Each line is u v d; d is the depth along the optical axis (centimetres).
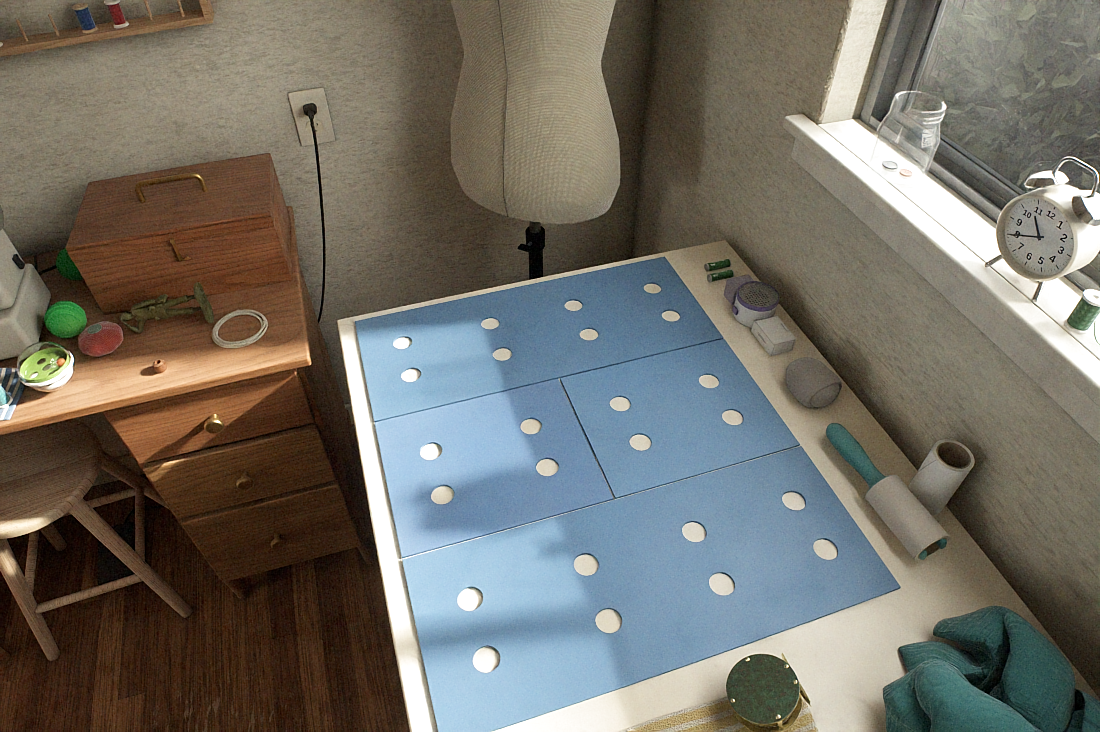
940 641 80.9
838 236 106.9
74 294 128.3
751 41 116.4
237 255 123.4
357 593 167.0
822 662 79.5
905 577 86.8
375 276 171.7
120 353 117.2
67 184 133.4
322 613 163.4
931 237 84.8
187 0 118.8
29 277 119.6
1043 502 80.8
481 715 75.5
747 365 112.9
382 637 159.4
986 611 77.8
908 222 87.5
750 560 88.4
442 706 76.2
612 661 79.6
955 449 89.3
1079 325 72.1
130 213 120.0
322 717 147.0
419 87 142.9
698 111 139.4
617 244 188.9
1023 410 80.9
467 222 169.3
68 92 122.4
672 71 145.8
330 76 135.8
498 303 123.2
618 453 100.3
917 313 94.4
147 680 151.9
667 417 104.9
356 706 148.6
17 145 125.5
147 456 121.6
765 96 116.4
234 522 141.1
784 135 114.0
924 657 77.3
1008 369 81.8
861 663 79.4
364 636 159.6
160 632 159.7
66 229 139.3
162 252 118.9
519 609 84.1
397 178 155.5
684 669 79.3
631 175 174.7
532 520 92.7
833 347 114.7
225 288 127.4
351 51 133.8
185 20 116.6
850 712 75.6
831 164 99.2
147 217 119.0
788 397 108.1
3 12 110.7
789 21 105.6
